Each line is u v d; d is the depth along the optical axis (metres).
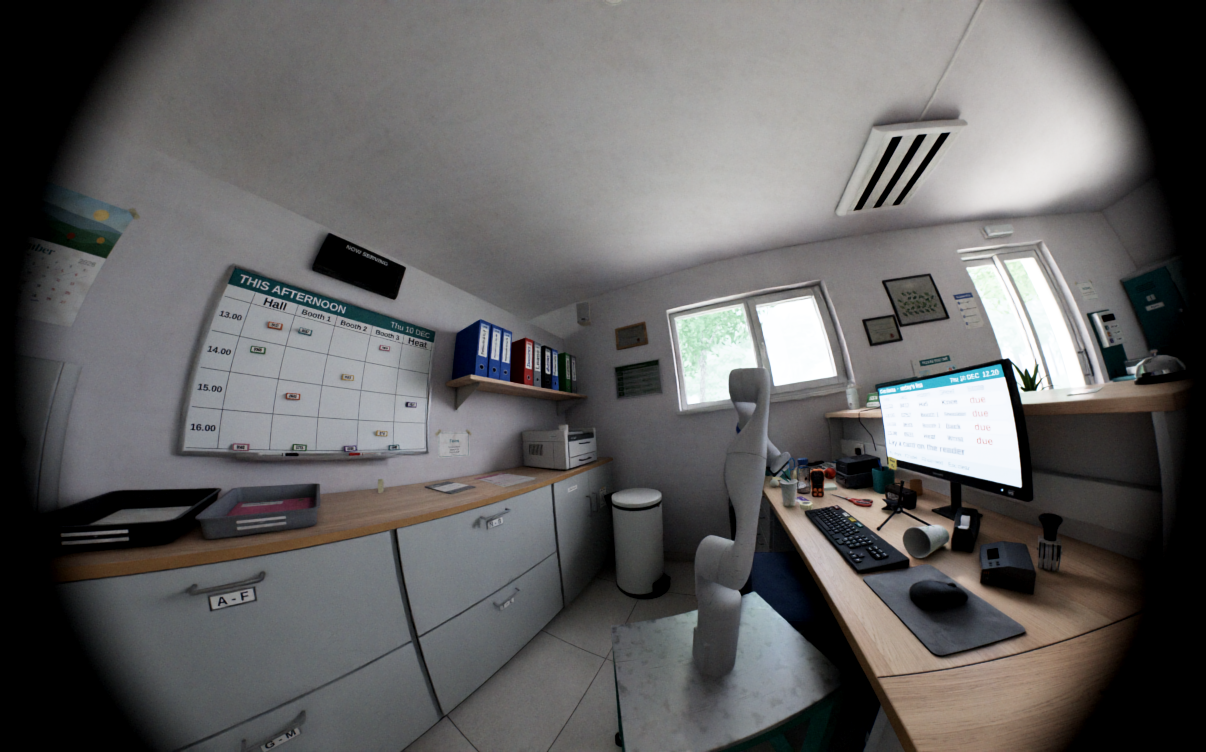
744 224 1.299
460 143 0.700
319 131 0.382
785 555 0.724
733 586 0.288
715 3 0.249
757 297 1.612
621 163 0.930
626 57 0.453
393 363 0.884
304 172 0.489
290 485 0.396
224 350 0.273
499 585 0.709
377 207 0.863
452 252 1.403
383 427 0.800
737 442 0.439
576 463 1.461
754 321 1.586
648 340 1.923
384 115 0.462
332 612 0.240
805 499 0.745
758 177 0.925
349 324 0.699
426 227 1.124
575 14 0.310
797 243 1.394
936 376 0.329
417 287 1.030
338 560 0.305
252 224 0.308
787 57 0.348
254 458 0.313
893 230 0.982
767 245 1.475
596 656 0.687
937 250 0.780
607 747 0.290
